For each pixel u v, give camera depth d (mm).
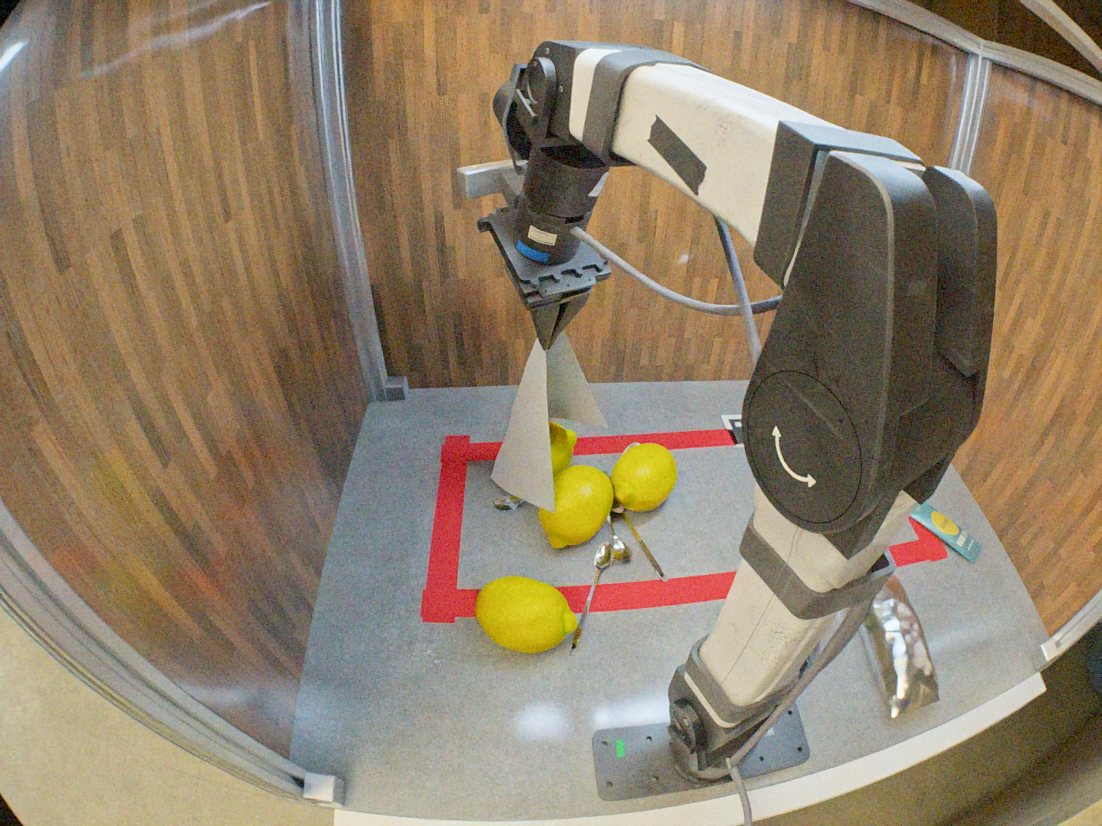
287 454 473
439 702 435
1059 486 457
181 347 293
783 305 156
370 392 757
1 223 113
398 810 346
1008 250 529
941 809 860
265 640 379
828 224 129
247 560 372
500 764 391
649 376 818
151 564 243
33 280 146
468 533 593
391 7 446
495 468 652
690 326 764
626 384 818
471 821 348
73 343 183
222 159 319
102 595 191
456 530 595
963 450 661
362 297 657
